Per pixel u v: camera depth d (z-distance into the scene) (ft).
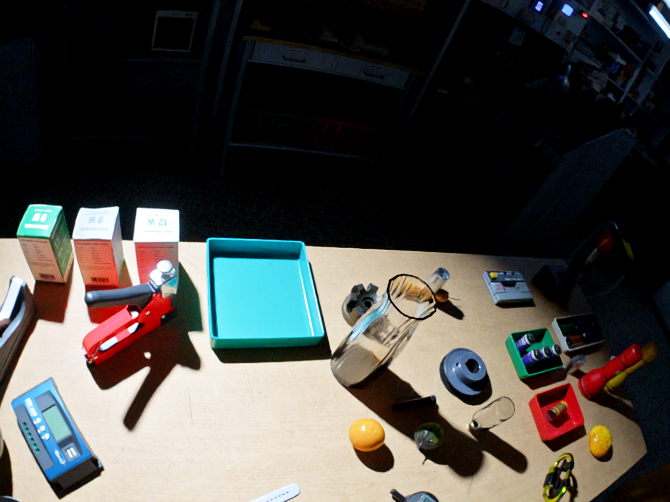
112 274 1.766
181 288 1.985
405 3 6.167
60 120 5.829
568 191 7.610
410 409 1.944
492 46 6.920
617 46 7.535
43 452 1.128
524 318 2.659
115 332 1.523
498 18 6.549
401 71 5.787
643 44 6.663
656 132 10.119
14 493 0.997
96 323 1.690
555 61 7.382
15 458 1.105
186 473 1.413
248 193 6.816
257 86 6.609
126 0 5.231
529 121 7.521
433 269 2.669
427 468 1.746
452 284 2.635
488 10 6.539
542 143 7.083
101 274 1.744
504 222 8.924
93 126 6.145
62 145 6.171
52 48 4.424
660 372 7.568
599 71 6.850
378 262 2.547
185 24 5.079
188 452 1.477
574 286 2.878
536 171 9.035
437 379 2.112
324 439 1.715
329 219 7.013
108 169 6.162
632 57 7.475
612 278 5.599
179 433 1.518
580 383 2.384
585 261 2.899
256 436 1.628
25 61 3.766
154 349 1.726
